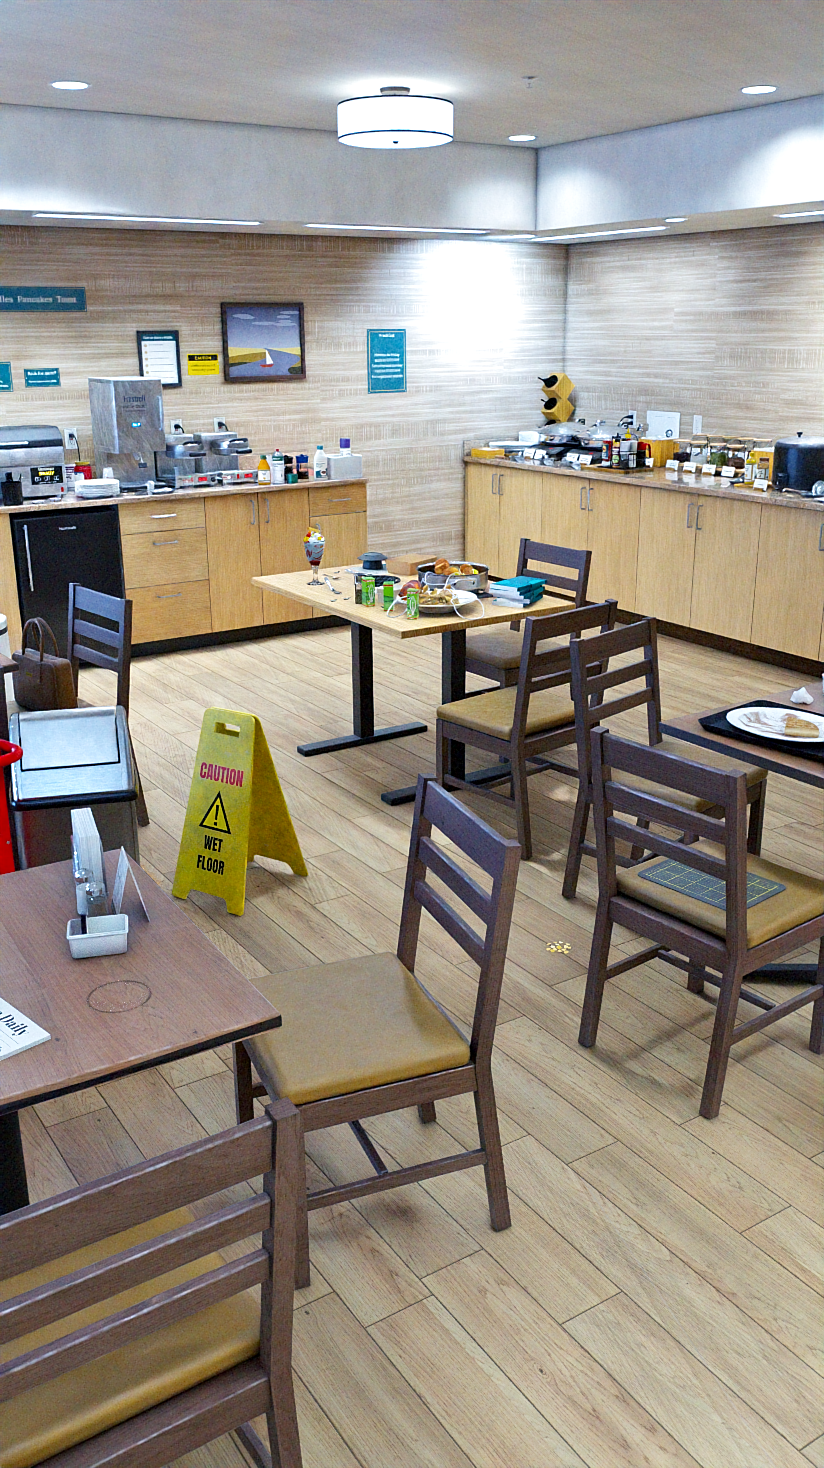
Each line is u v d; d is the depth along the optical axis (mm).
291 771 5196
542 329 8701
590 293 8527
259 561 7183
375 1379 2194
